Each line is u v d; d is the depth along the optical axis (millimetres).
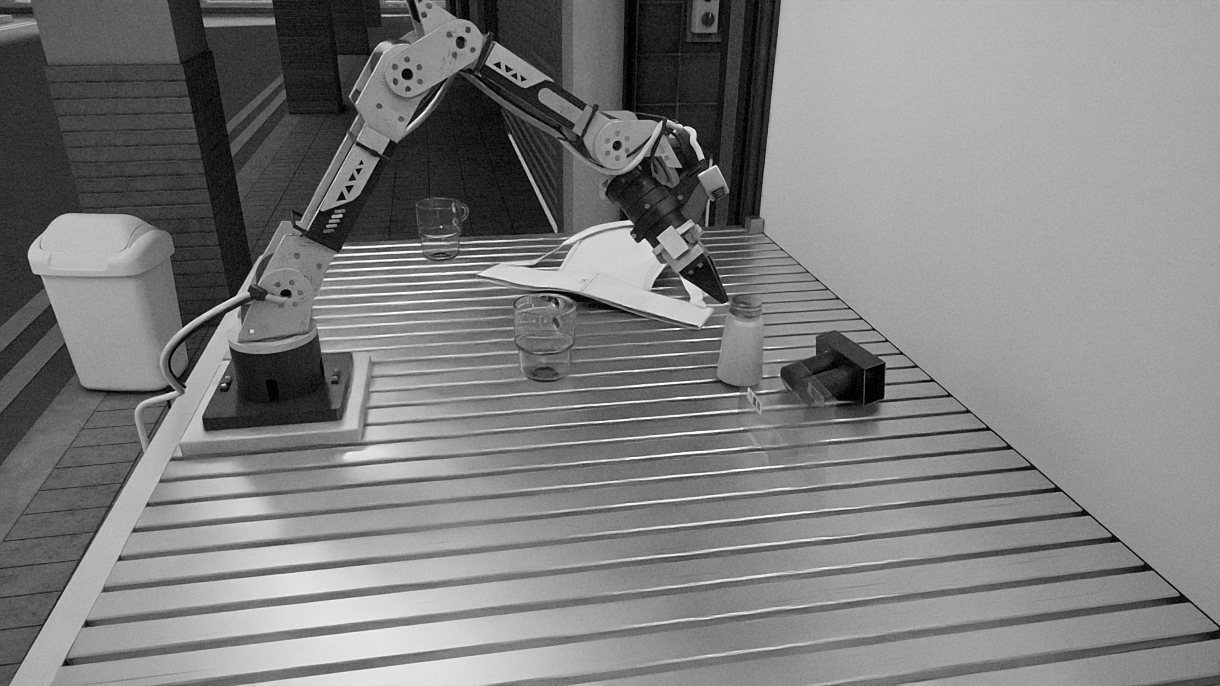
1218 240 635
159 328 2448
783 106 1440
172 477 826
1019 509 793
